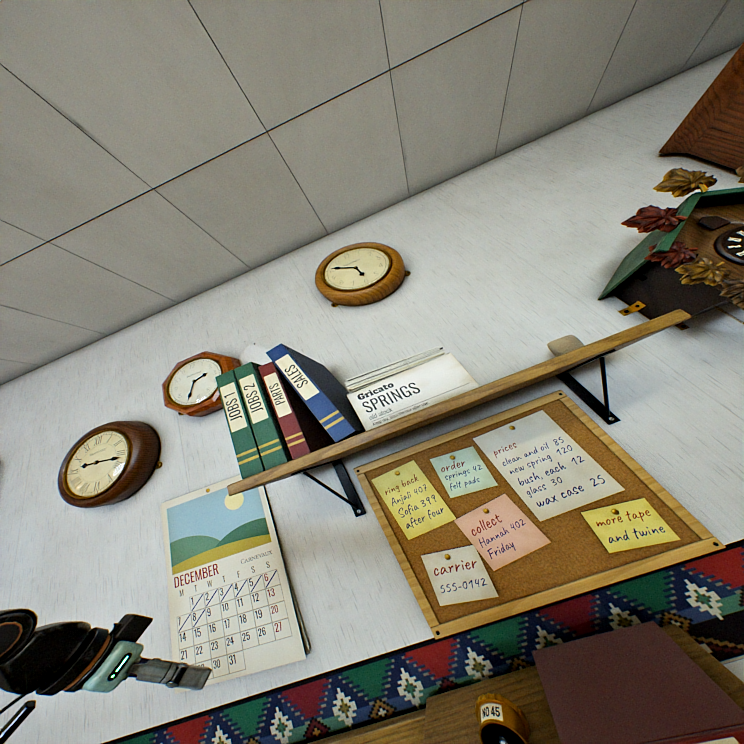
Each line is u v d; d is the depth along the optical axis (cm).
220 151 53.1
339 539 46.5
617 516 38.1
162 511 56.4
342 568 44.7
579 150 70.3
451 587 39.2
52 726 45.5
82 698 46.1
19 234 54.1
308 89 49.3
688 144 59.0
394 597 41.4
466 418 49.6
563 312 53.4
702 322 46.6
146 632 48.0
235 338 72.8
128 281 72.1
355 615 41.7
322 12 41.6
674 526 36.4
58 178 48.5
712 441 39.8
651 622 31.4
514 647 36.1
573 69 62.3
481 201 71.4
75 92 40.4
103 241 60.8
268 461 36.8
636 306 49.1
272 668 41.5
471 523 41.9
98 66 39.0
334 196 70.4
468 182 75.7
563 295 54.9
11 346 78.0
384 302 65.4
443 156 70.9
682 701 23.5
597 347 31.6
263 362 67.0
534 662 35.1
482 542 40.6
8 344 77.0
